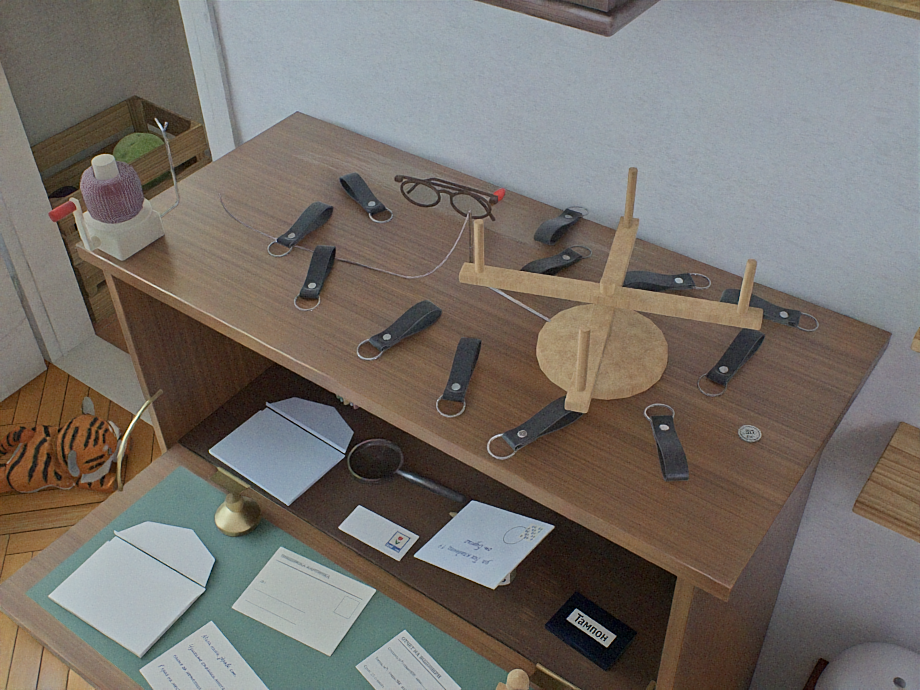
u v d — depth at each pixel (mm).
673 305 1028
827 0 982
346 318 1162
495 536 1300
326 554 1347
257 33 1512
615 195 1274
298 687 1204
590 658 1210
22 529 2342
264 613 1279
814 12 996
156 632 1258
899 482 1130
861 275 1127
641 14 1111
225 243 1276
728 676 1368
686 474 956
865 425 1239
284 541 1364
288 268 1234
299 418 1525
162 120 3011
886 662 1255
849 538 1360
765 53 1050
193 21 1567
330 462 1459
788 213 1139
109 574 1325
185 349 1448
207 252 1263
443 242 1266
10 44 2684
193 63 1627
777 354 1098
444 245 1261
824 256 1142
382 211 1315
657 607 1274
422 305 1144
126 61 3003
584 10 1002
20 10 2671
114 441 2417
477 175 1400
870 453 1258
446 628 1259
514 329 1140
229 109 1644
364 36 1382
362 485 1434
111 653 1245
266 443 1490
